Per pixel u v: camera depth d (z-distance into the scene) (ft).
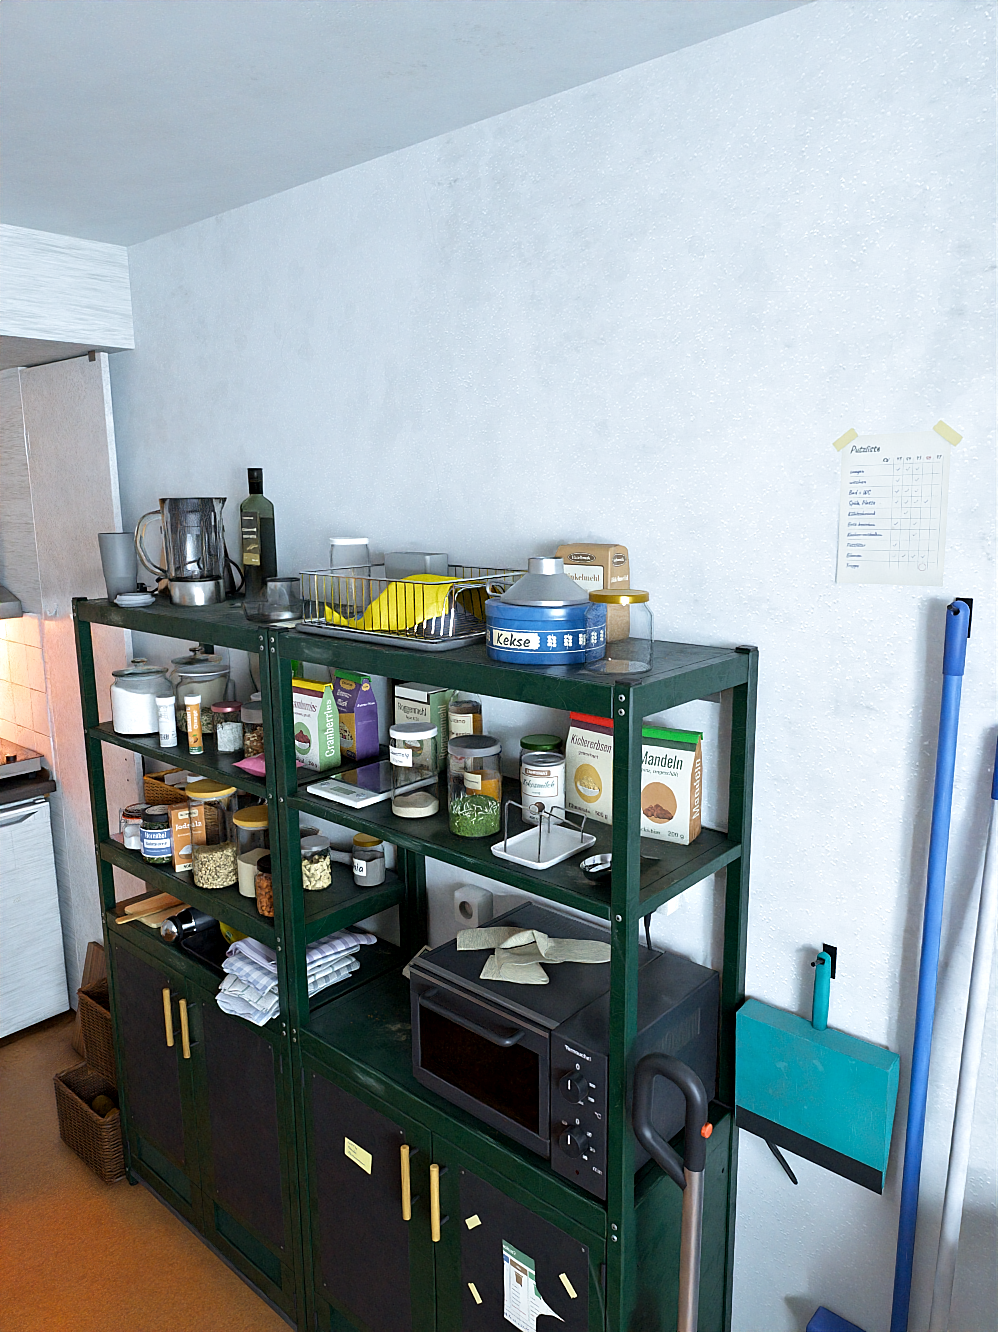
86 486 9.041
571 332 5.365
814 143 4.327
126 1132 8.217
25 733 10.893
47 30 4.427
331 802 5.679
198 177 6.532
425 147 5.890
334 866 7.164
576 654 4.556
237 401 7.606
